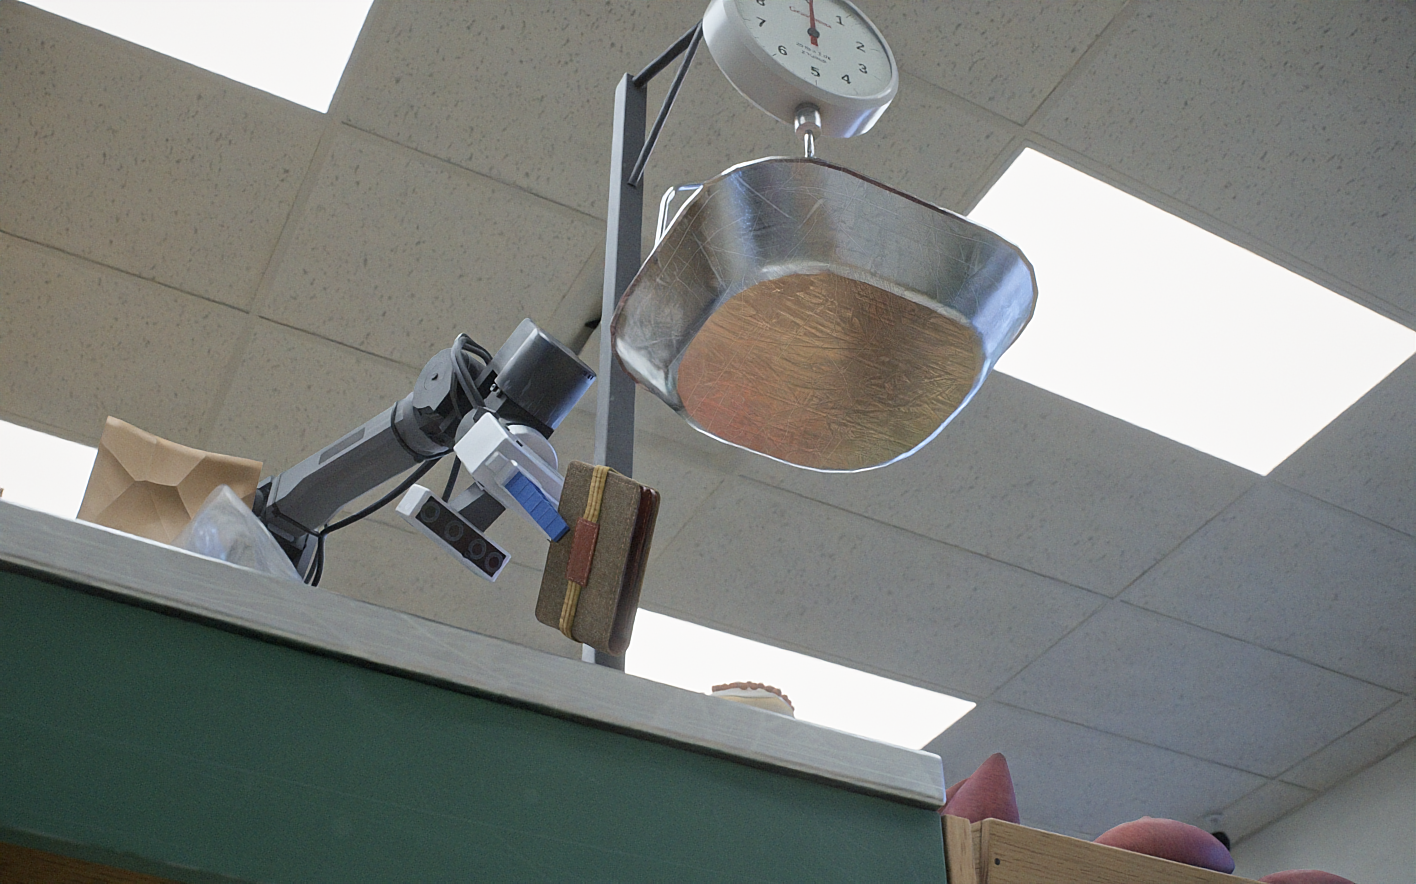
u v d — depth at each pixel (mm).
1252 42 2830
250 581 712
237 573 712
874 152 3045
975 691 4641
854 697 4651
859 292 1198
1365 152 3031
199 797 648
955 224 1226
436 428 1218
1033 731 4834
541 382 1129
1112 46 2843
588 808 738
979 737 4861
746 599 4255
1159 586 4219
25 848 780
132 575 685
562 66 2884
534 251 3251
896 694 4638
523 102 2949
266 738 679
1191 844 938
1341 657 4516
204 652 689
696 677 4559
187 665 681
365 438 1259
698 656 4469
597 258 3259
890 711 4717
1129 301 3353
